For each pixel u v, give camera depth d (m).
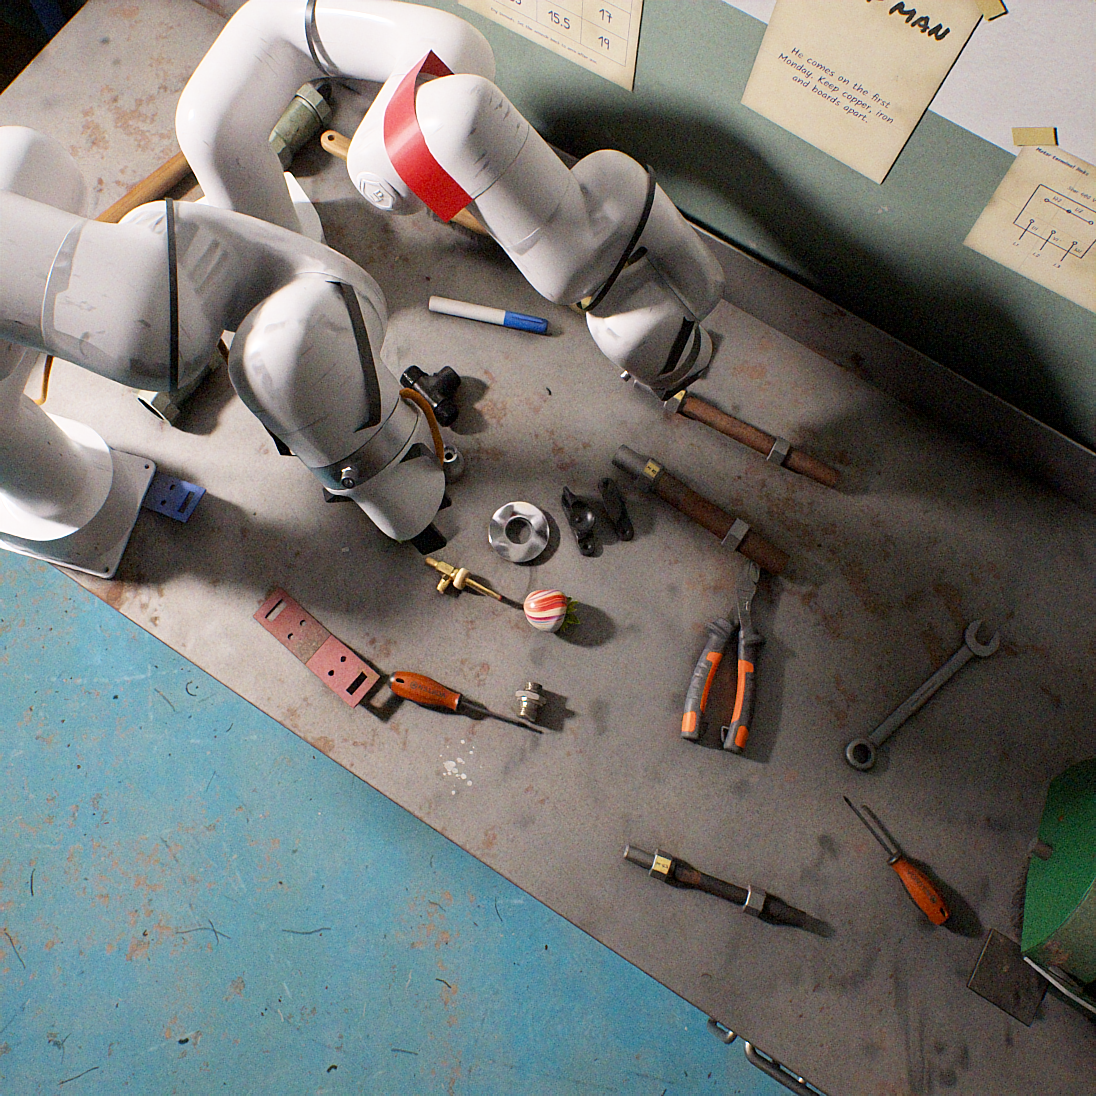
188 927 1.755
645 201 0.783
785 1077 0.985
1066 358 0.958
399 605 1.025
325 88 1.178
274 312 0.562
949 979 0.935
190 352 0.563
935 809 0.980
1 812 1.801
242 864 1.788
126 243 0.553
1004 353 1.001
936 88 0.796
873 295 1.041
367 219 1.155
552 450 1.079
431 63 0.791
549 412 1.091
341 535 1.045
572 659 1.014
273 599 1.021
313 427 0.580
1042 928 0.781
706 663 0.996
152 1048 1.697
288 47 0.891
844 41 0.808
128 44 1.219
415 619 1.021
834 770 0.989
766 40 0.851
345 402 0.577
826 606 1.037
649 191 0.783
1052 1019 0.927
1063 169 0.790
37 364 1.092
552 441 1.082
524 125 0.750
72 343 0.552
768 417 1.097
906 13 0.757
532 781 0.978
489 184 0.746
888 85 0.819
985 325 0.984
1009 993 0.835
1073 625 1.038
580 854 0.960
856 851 0.967
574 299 0.828
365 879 1.786
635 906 0.947
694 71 0.927
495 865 0.955
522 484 1.067
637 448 1.082
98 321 0.543
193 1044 1.701
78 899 1.763
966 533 1.064
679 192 1.080
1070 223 0.828
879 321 1.069
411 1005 1.728
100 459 0.980
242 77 0.867
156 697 1.869
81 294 0.539
